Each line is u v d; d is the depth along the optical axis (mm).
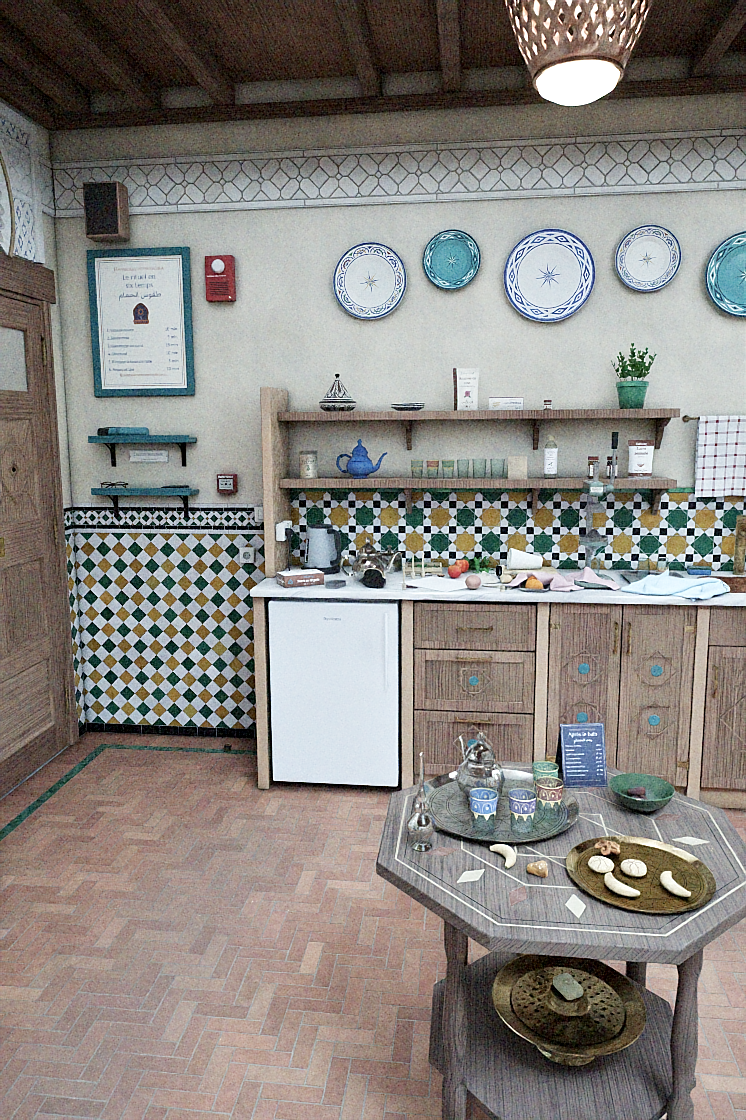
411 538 3893
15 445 3587
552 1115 1551
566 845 1662
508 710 3379
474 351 3734
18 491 3627
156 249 3822
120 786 3617
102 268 3879
